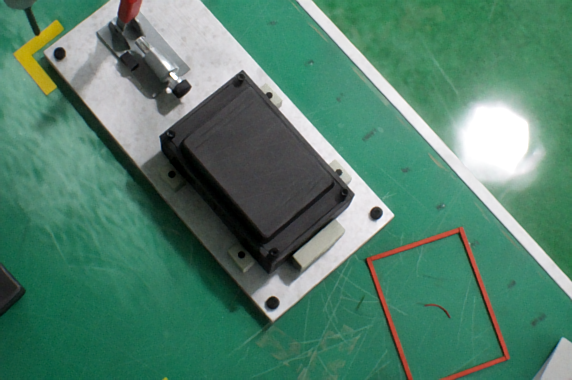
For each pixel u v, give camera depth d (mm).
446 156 984
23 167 950
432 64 1879
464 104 1859
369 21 1895
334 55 1008
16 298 902
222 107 914
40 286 917
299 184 896
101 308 915
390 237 956
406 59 1878
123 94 967
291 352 916
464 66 1882
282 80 996
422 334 930
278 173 898
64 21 998
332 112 990
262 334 919
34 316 908
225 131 906
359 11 1900
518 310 943
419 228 961
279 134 909
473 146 1836
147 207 948
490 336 933
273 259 887
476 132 1844
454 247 957
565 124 1862
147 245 937
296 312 928
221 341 915
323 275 928
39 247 928
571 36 1917
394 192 970
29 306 911
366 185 958
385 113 993
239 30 1008
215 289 929
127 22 931
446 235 958
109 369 899
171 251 937
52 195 944
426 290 943
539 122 1859
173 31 990
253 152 902
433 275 948
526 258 959
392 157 980
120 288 923
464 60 1886
